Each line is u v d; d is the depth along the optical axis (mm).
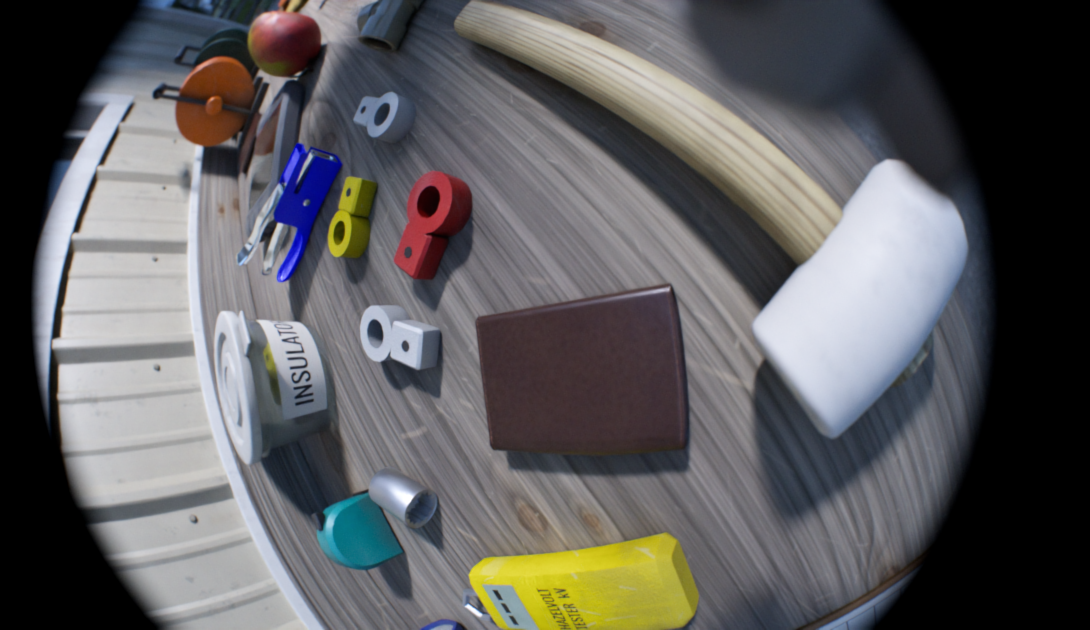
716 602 137
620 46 168
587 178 185
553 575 165
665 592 128
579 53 149
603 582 147
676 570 133
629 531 172
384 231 277
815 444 120
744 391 143
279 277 374
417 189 227
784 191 101
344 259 311
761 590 123
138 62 492
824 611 92
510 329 196
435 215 218
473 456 231
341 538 245
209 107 452
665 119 128
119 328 289
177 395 332
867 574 81
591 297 174
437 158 245
